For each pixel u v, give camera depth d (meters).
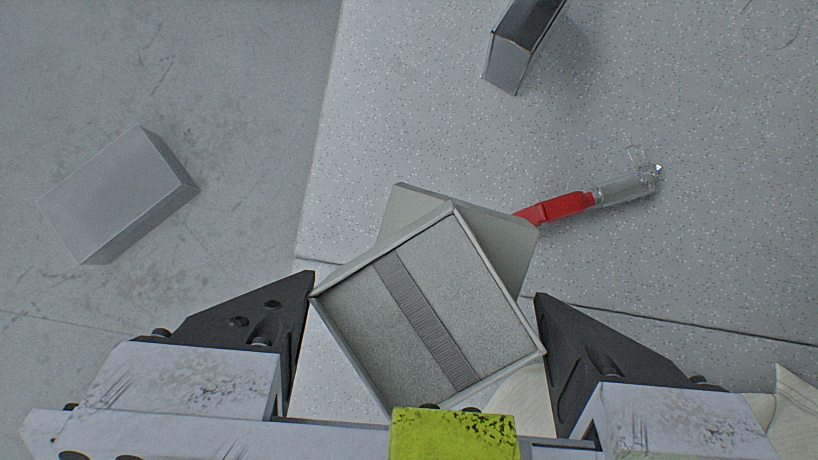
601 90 0.426
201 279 1.364
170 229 1.385
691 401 0.143
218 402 0.125
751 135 0.414
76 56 1.458
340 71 0.441
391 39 0.441
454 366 0.187
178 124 1.418
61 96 1.447
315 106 1.401
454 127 0.429
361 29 0.444
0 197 1.423
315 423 0.141
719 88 0.420
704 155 0.415
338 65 0.441
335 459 0.117
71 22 1.471
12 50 1.472
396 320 0.186
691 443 0.133
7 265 1.400
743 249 0.405
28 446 0.128
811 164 0.409
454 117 0.430
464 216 0.218
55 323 1.374
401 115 0.433
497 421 0.118
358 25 0.444
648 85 0.424
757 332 0.397
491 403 0.381
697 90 0.421
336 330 0.187
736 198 0.410
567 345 0.171
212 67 1.431
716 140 0.416
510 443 0.114
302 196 1.374
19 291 1.389
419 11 0.443
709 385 0.153
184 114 1.420
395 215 0.219
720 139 0.416
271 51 1.426
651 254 0.408
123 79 1.442
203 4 1.454
